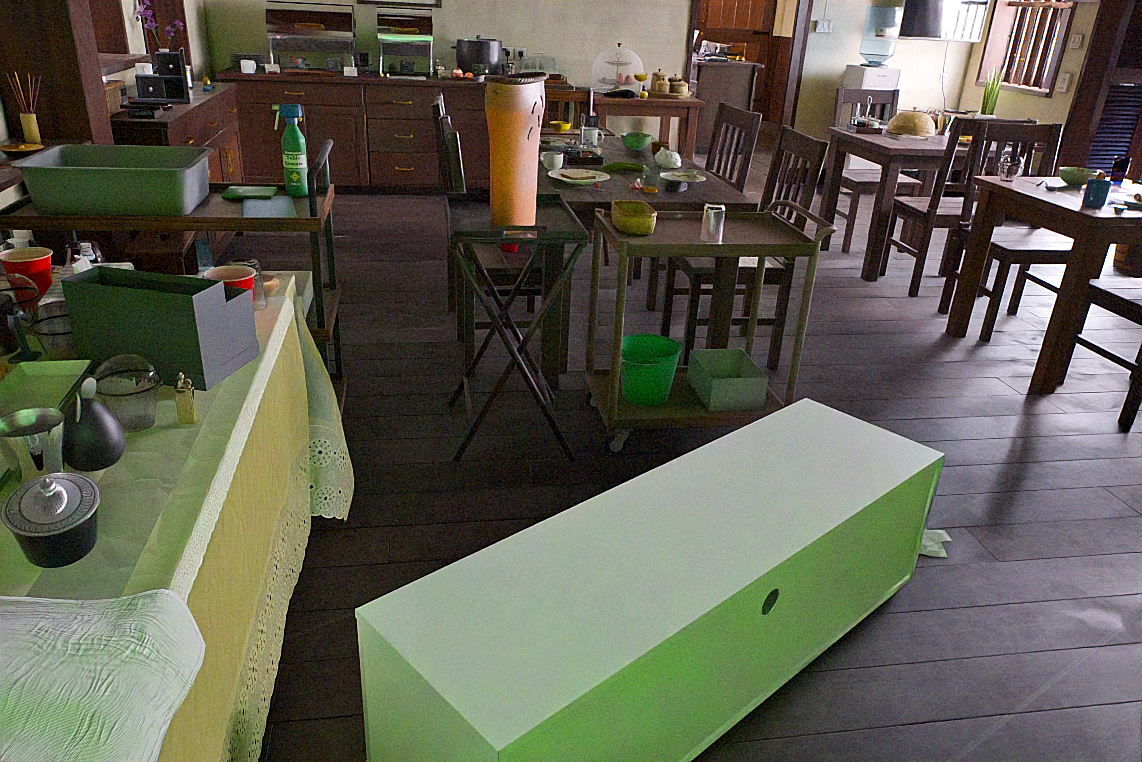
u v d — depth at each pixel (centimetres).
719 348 334.0
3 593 97.8
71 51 299.0
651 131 690.0
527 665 137.1
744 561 165.4
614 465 278.7
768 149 898.4
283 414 186.6
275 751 169.5
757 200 663.7
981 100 696.8
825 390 341.3
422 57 637.5
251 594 146.8
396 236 519.1
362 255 479.2
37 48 297.0
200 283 148.8
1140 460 299.9
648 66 668.2
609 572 160.2
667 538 171.2
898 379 355.1
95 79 315.0
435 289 431.8
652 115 607.2
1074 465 294.1
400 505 251.2
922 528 218.0
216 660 121.6
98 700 82.0
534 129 243.9
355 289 425.8
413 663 136.3
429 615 146.9
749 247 258.8
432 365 345.0
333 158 597.2
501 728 125.2
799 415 225.5
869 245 474.6
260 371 156.3
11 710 78.4
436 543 235.0
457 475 268.1
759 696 182.4
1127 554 246.5
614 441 281.8
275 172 594.6
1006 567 237.8
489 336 301.5
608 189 317.2
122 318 144.7
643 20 653.2
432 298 419.1
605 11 645.9
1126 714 189.8
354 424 295.8
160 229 222.1
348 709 180.0
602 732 141.7
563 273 253.8
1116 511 267.8
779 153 357.1
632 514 178.5
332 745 171.5
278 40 578.6
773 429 217.4
